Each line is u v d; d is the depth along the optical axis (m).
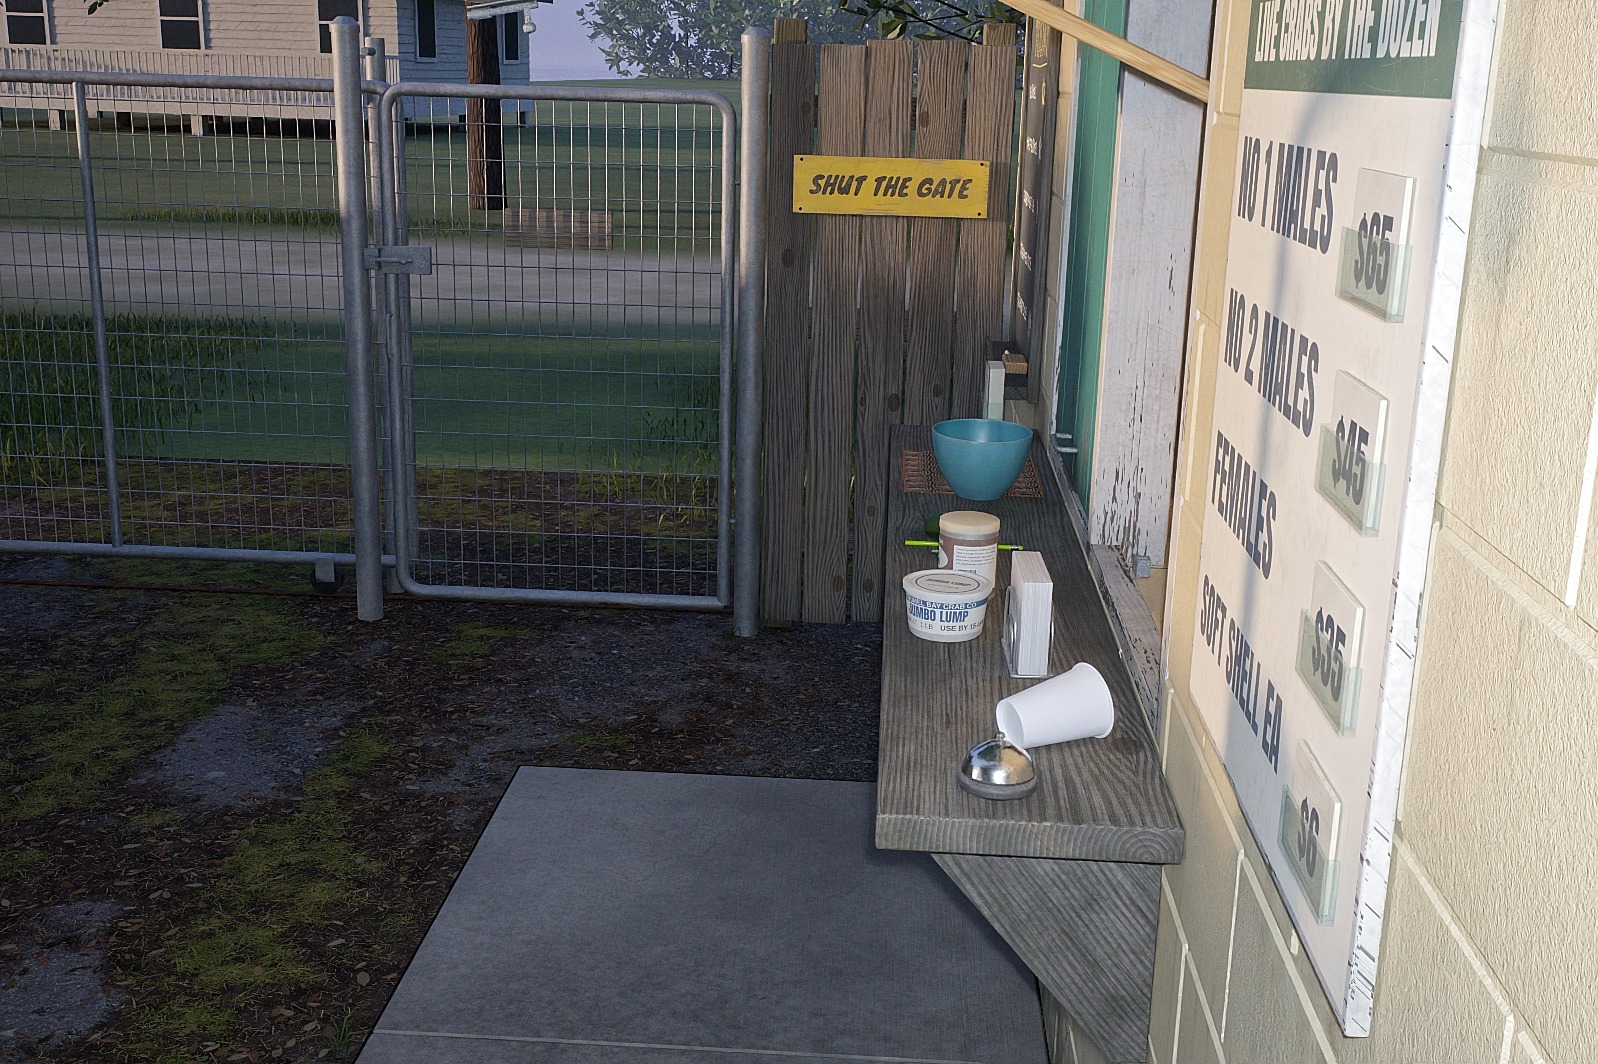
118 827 3.799
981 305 4.906
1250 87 1.495
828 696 4.692
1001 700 1.948
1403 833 1.051
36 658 4.837
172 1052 2.953
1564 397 0.819
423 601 5.440
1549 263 0.844
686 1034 3.041
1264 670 1.348
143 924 3.381
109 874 3.582
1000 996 3.192
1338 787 1.119
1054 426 3.439
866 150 4.813
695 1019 3.089
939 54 4.733
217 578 5.626
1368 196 1.082
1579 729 0.783
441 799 3.979
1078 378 3.049
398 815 3.890
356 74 4.828
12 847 3.694
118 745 4.246
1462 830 0.932
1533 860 0.831
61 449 7.343
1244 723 1.414
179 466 7.132
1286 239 1.331
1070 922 1.909
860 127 4.796
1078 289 3.112
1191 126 2.523
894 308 4.923
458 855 3.701
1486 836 0.896
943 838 1.772
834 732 4.438
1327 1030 1.209
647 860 3.699
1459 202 0.950
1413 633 1.015
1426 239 0.979
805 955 3.320
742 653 5.018
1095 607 2.480
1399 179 1.017
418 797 3.987
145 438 7.462
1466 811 0.927
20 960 3.239
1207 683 1.581
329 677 4.743
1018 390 3.763
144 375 8.743
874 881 3.629
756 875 3.643
